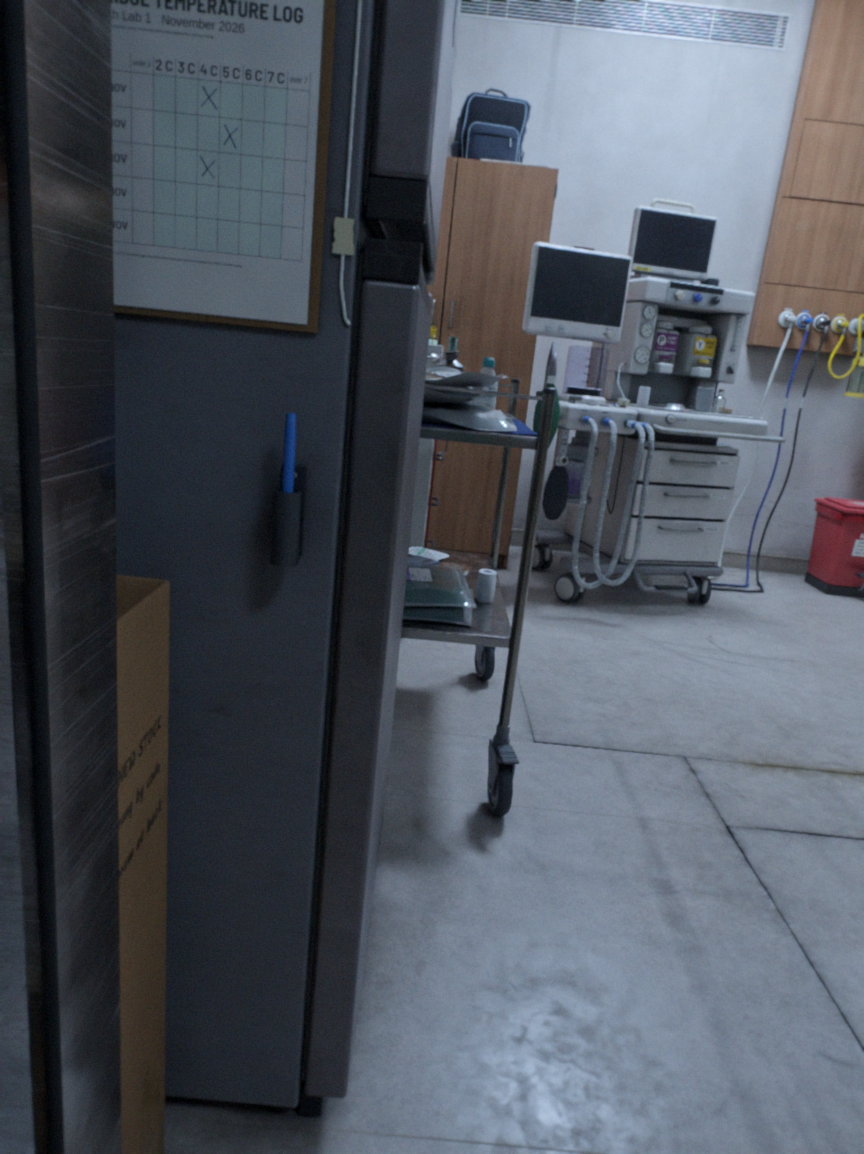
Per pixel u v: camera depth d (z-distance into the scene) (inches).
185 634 31.74
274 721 32.73
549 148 149.16
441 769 75.06
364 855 34.44
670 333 131.03
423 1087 42.18
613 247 153.70
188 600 31.35
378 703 32.47
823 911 60.10
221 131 26.43
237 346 28.68
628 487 130.72
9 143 14.78
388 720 46.04
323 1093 38.04
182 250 27.53
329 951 35.80
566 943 53.91
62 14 15.80
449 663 101.46
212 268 27.69
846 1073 45.81
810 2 142.08
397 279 28.02
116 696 22.41
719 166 149.54
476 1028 46.27
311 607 31.35
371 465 29.78
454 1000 48.13
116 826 23.46
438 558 88.33
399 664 99.43
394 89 26.35
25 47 14.52
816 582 161.71
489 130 138.60
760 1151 40.58
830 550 156.49
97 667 20.86
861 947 56.56
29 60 14.80
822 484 165.58
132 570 31.05
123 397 29.23
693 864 64.29
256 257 27.56
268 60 25.80
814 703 100.82
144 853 28.82
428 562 82.30
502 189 132.31
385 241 27.67
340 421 29.36
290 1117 39.79
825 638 128.67
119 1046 25.78
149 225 27.32
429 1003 47.71
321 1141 38.75
